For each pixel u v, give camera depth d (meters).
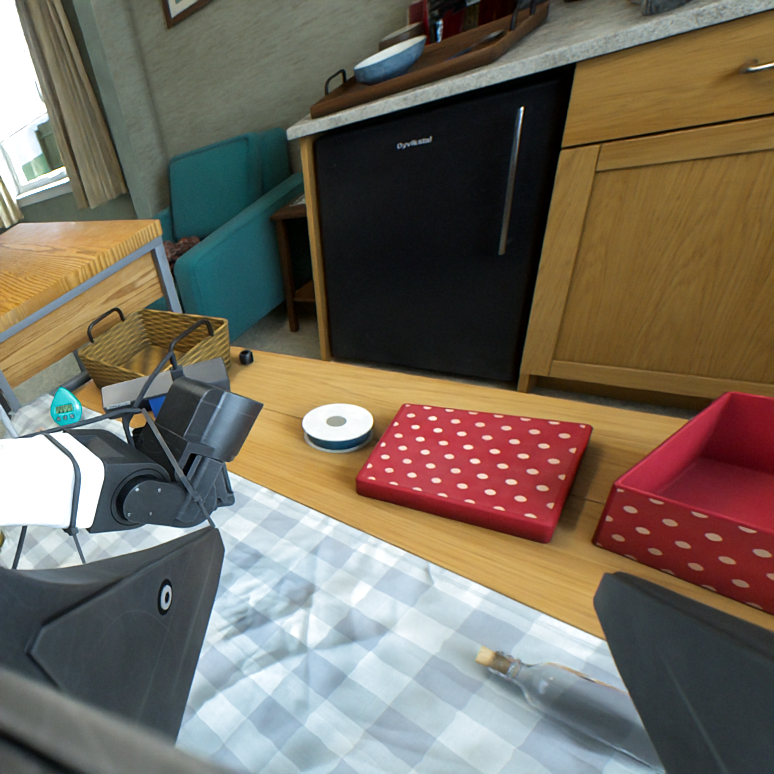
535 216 1.033
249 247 1.745
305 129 1.258
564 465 0.416
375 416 0.586
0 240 1.735
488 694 0.344
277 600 0.467
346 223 1.369
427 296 1.314
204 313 1.783
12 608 0.061
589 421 0.461
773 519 0.344
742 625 0.059
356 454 0.556
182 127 2.222
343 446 0.564
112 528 0.317
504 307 1.183
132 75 2.185
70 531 0.300
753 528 0.293
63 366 2.812
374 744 0.352
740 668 0.055
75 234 1.205
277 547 0.511
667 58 0.765
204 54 1.924
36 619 0.065
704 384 0.962
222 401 0.326
